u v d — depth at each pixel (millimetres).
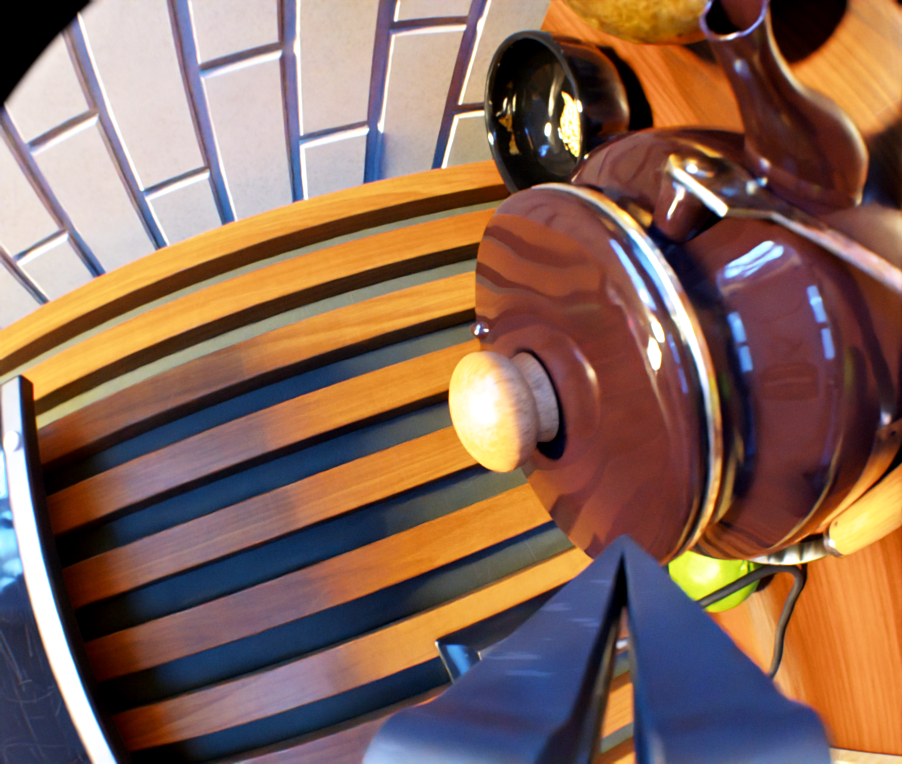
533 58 303
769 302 134
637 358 139
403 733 54
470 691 69
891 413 146
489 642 356
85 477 340
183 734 291
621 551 105
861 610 242
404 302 407
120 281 355
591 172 184
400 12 298
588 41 287
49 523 251
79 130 245
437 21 326
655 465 148
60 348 354
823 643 277
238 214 447
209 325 373
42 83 183
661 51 238
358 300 429
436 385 397
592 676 77
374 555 358
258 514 346
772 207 124
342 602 346
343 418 375
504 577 393
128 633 299
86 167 281
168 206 383
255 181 416
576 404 171
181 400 349
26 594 222
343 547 381
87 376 336
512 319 195
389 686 363
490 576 400
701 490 144
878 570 226
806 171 123
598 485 177
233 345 368
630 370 143
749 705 56
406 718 57
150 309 384
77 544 326
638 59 258
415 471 378
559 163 356
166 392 348
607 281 140
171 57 239
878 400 138
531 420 176
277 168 414
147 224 394
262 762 301
